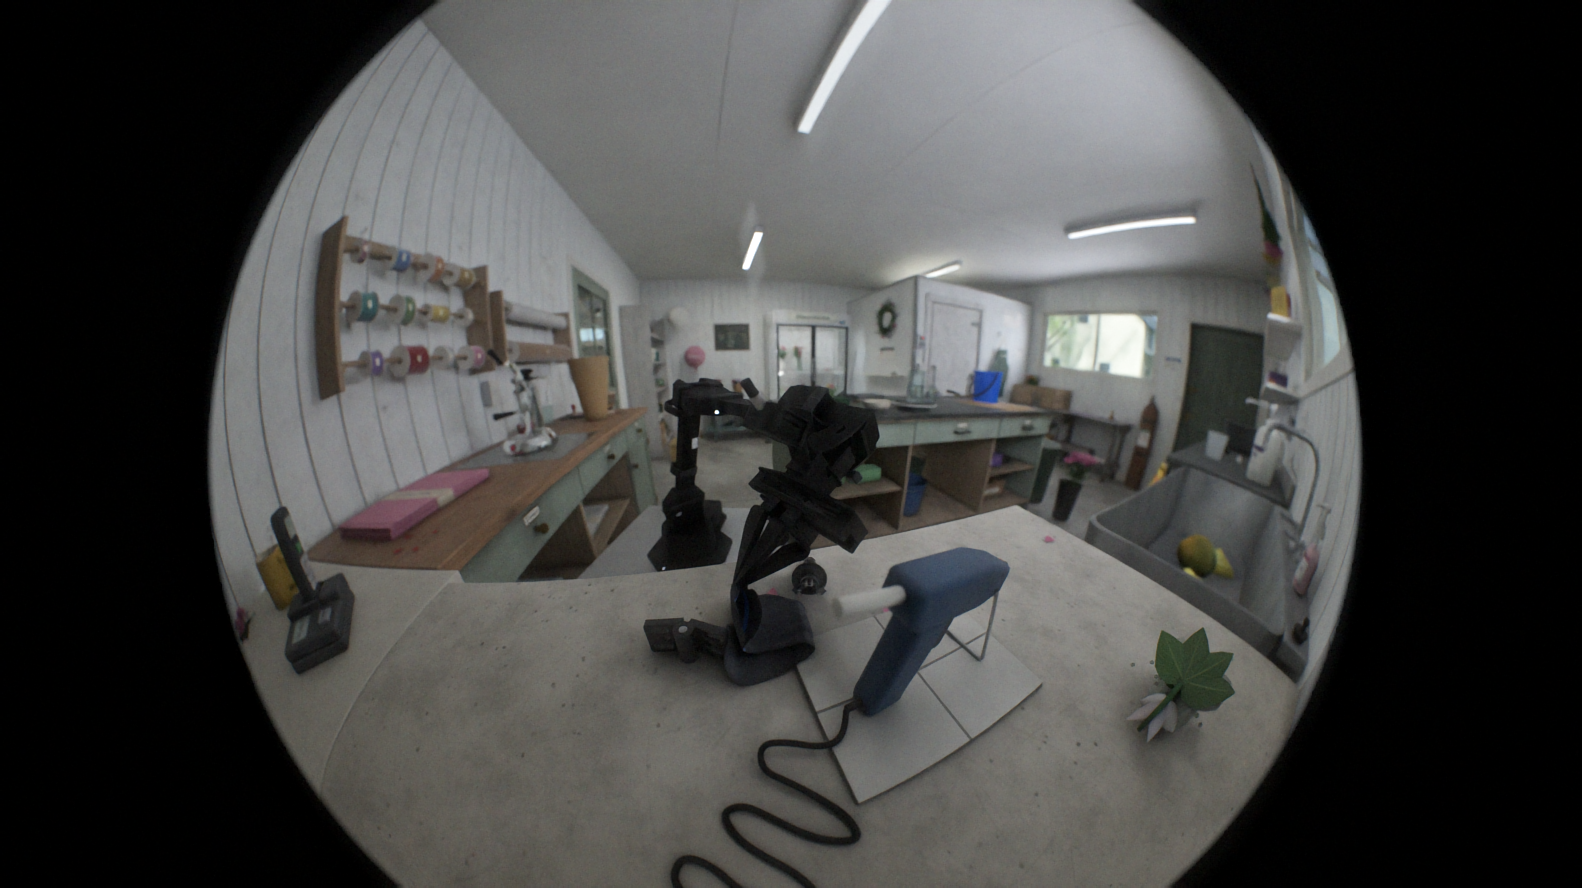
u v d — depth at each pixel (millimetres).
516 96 586
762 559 262
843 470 314
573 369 1409
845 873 92
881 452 2014
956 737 168
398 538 362
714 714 203
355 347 381
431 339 700
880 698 185
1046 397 3376
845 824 123
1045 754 137
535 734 157
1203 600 218
